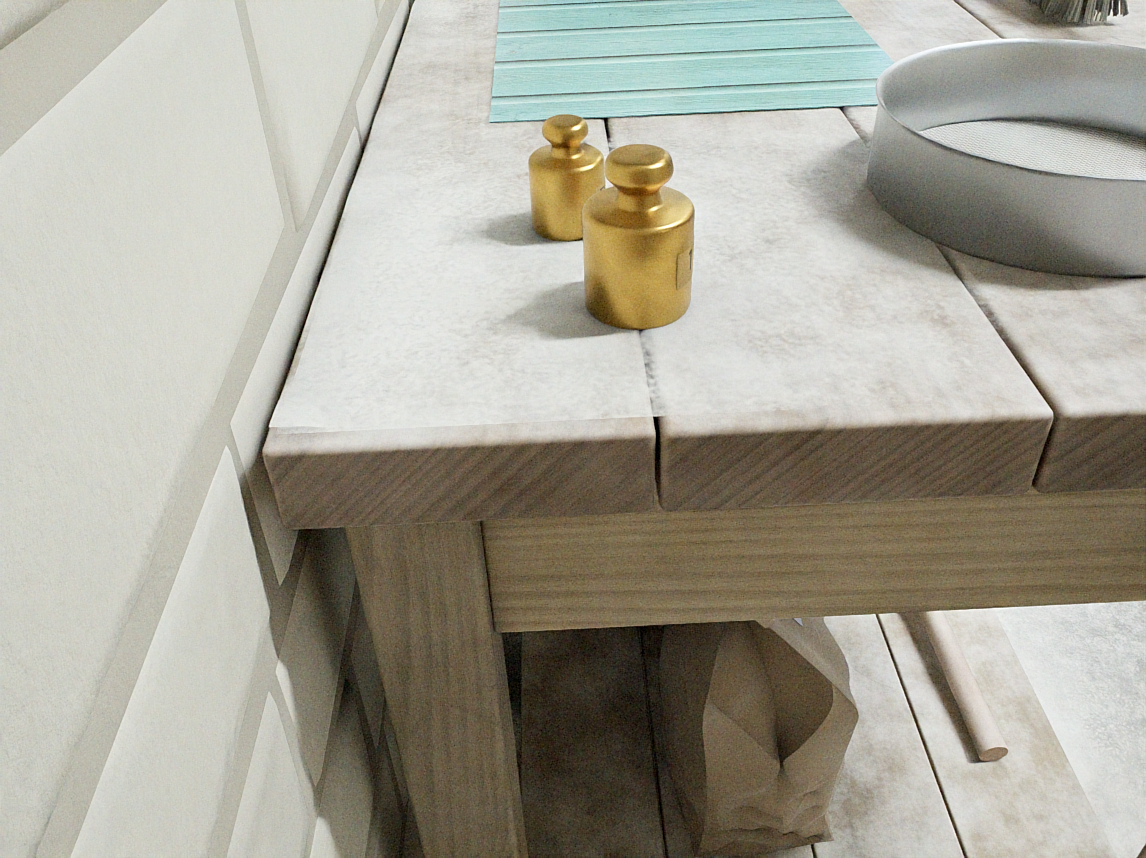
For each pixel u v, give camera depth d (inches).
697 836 35.16
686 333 17.52
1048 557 19.47
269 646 17.00
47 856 9.67
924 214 19.77
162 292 12.87
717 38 30.83
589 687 41.22
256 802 15.52
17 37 9.83
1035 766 37.60
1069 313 17.60
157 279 12.73
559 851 35.57
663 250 16.70
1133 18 31.20
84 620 10.37
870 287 18.56
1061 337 17.00
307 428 15.64
